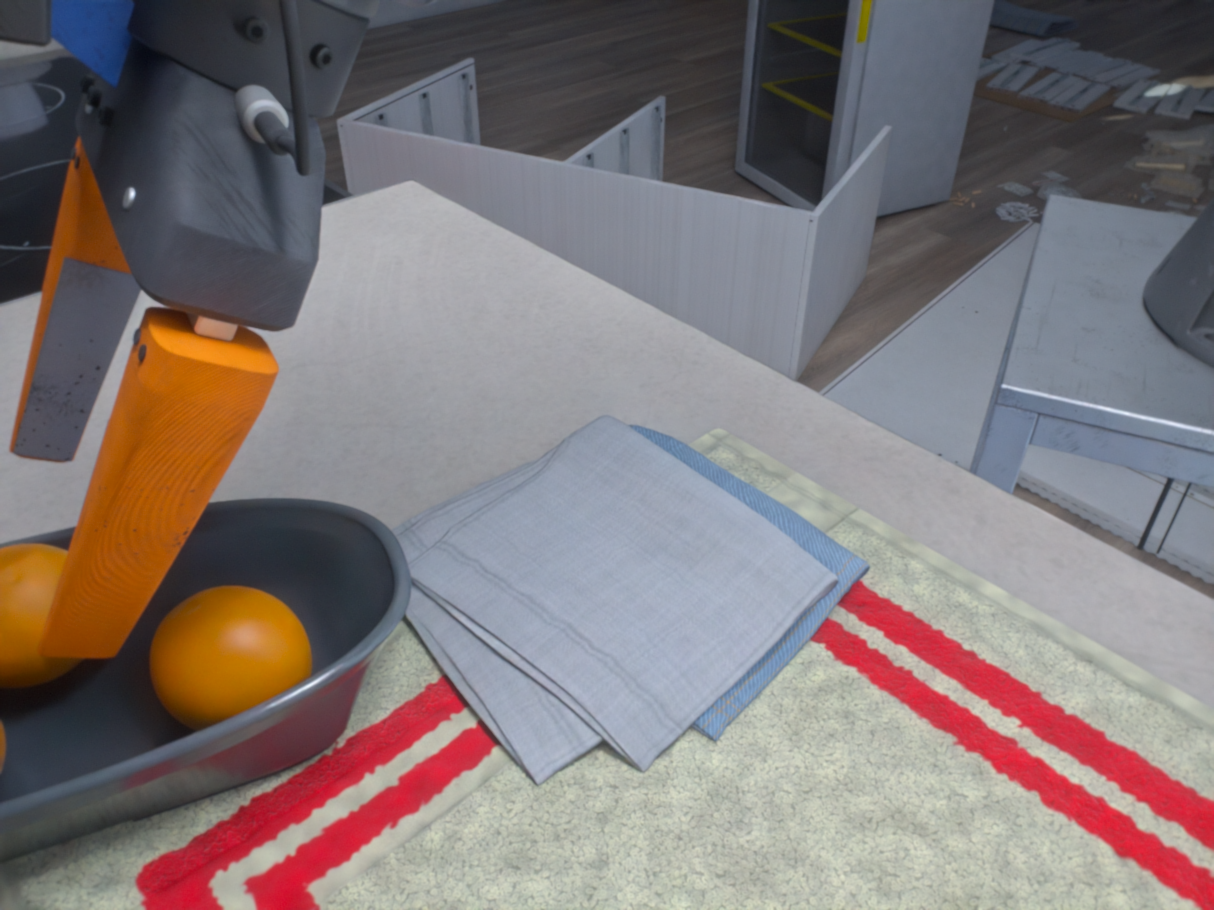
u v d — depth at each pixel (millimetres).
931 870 316
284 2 204
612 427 460
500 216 2313
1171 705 368
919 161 2811
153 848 321
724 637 373
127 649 377
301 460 490
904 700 370
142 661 372
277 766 335
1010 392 697
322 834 326
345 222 710
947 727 360
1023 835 326
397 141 2331
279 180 256
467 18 4627
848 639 393
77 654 301
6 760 337
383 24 4517
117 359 564
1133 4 4870
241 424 260
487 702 360
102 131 287
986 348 2283
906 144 2753
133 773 290
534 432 509
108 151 278
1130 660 391
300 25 256
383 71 3980
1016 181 3104
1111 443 689
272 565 396
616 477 438
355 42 276
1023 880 314
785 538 403
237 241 244
